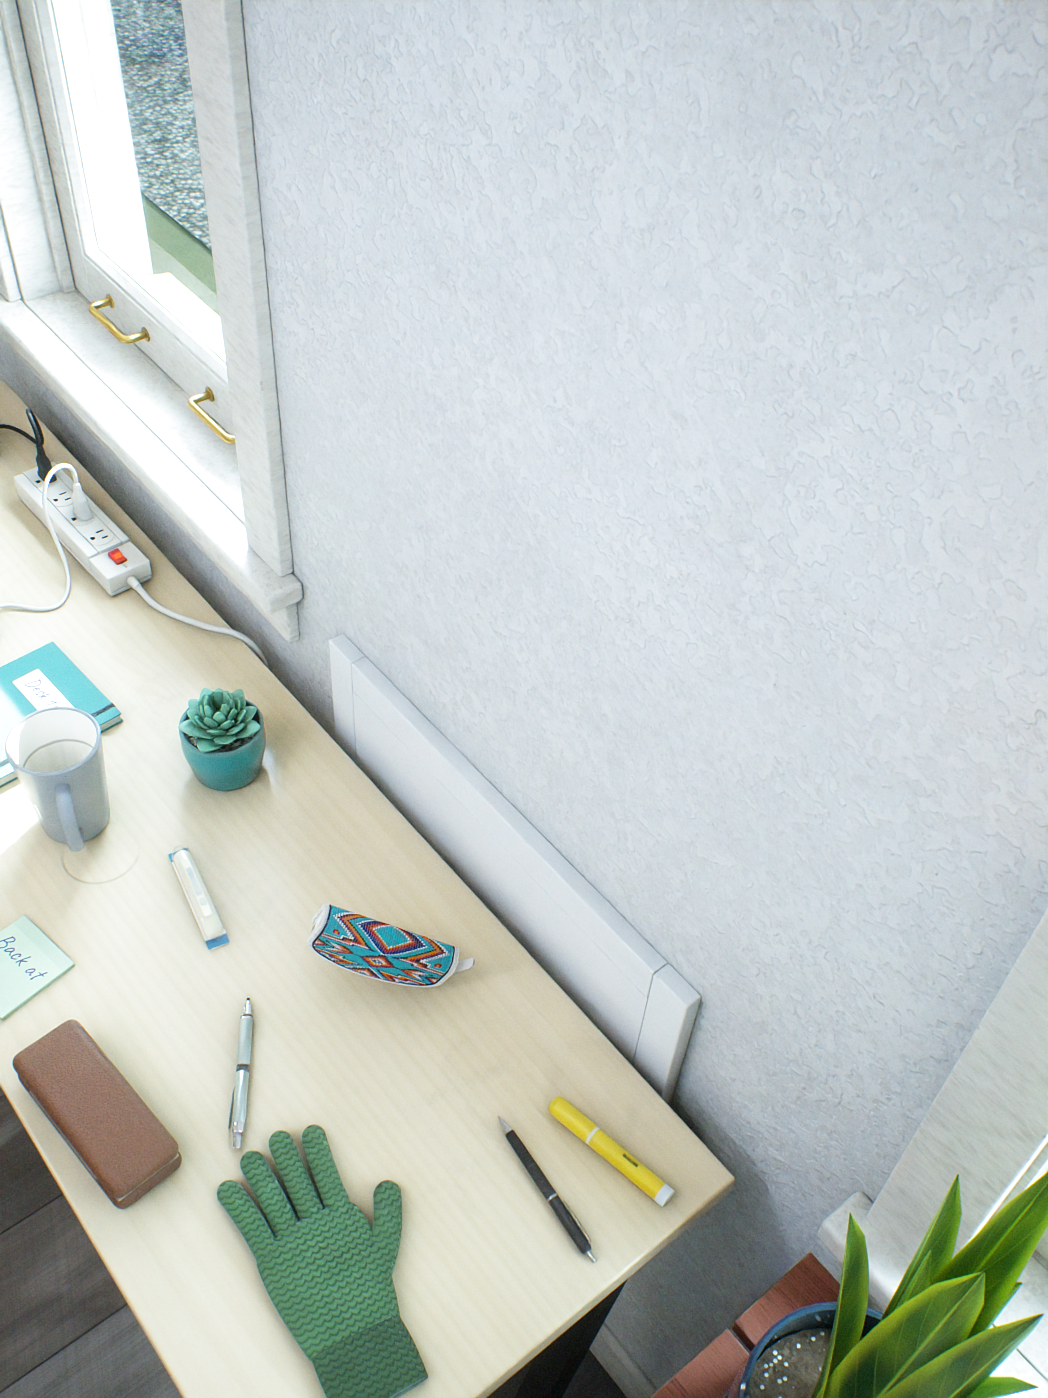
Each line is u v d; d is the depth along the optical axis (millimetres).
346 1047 1176
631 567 909
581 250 807
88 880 1280
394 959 1174
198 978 1215
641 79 708
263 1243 1043
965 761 739
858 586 745
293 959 1234
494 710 1165
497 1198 1092
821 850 879
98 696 1424
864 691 779
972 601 685
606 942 1148
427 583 1161
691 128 696
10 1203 1806
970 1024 835
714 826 968
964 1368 674
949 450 655
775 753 873
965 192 587
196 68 1050
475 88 819
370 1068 1164
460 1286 1043
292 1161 1089
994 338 607
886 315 649
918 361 646
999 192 574
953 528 674
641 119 721
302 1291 1020
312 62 949
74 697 1421
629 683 975
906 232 620
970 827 758
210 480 1485
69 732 1288
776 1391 890
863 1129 988
